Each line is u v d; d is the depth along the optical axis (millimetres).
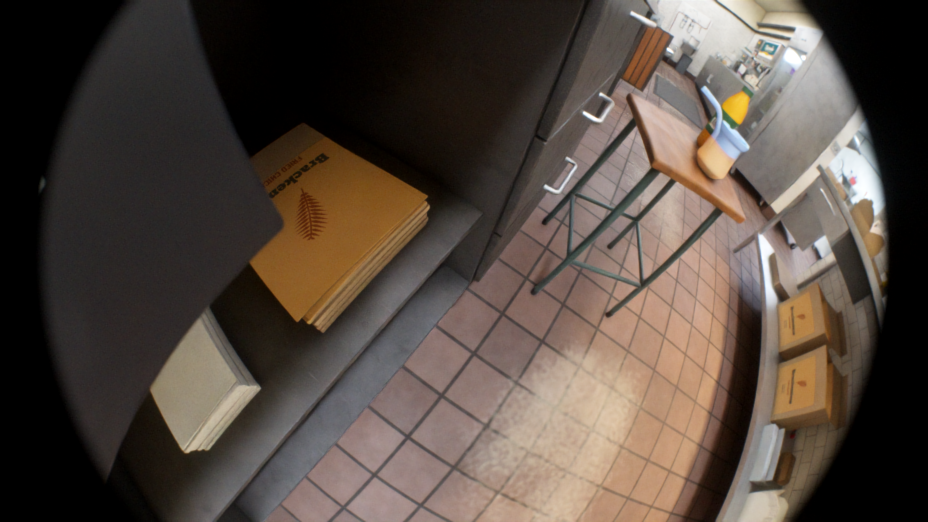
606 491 601
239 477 232
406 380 735
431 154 488
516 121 335
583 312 910
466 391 742
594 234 622
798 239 1428
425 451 641
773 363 621
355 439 627
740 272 1177
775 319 739
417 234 479
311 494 510
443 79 347
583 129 752
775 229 1649
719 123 331
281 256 350
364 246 377
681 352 875
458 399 728
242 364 319
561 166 838
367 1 287
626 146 1504
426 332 696
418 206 429
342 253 367
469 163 448
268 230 70
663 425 723
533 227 1054
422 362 767
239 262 65
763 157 1390
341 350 369
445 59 318
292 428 301
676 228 1217
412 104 419
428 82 365
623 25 294
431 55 323
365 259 373
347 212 400
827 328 429
